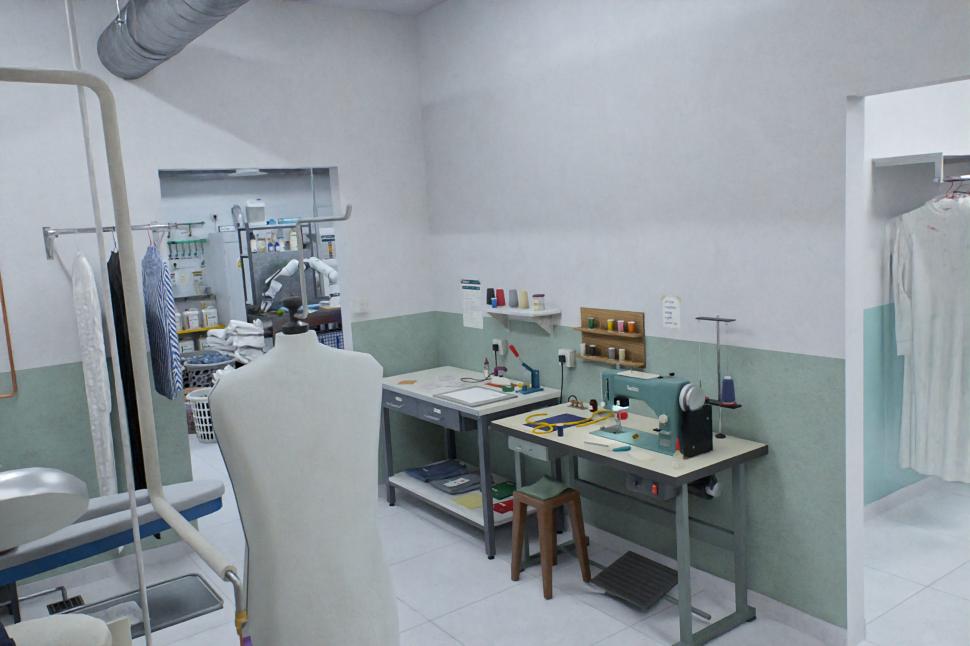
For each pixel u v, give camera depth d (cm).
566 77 398.3
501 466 487.5
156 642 351.0
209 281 1115.8
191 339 1107.3
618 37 367.4
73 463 407.1
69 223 398.1
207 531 474.4
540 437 357.7
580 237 404.7
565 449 344.6
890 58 271.1
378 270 500.0
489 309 442.6
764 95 310.7
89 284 358.1
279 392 191.9
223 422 189.5
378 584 207.1
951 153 387.6
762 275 321.4
